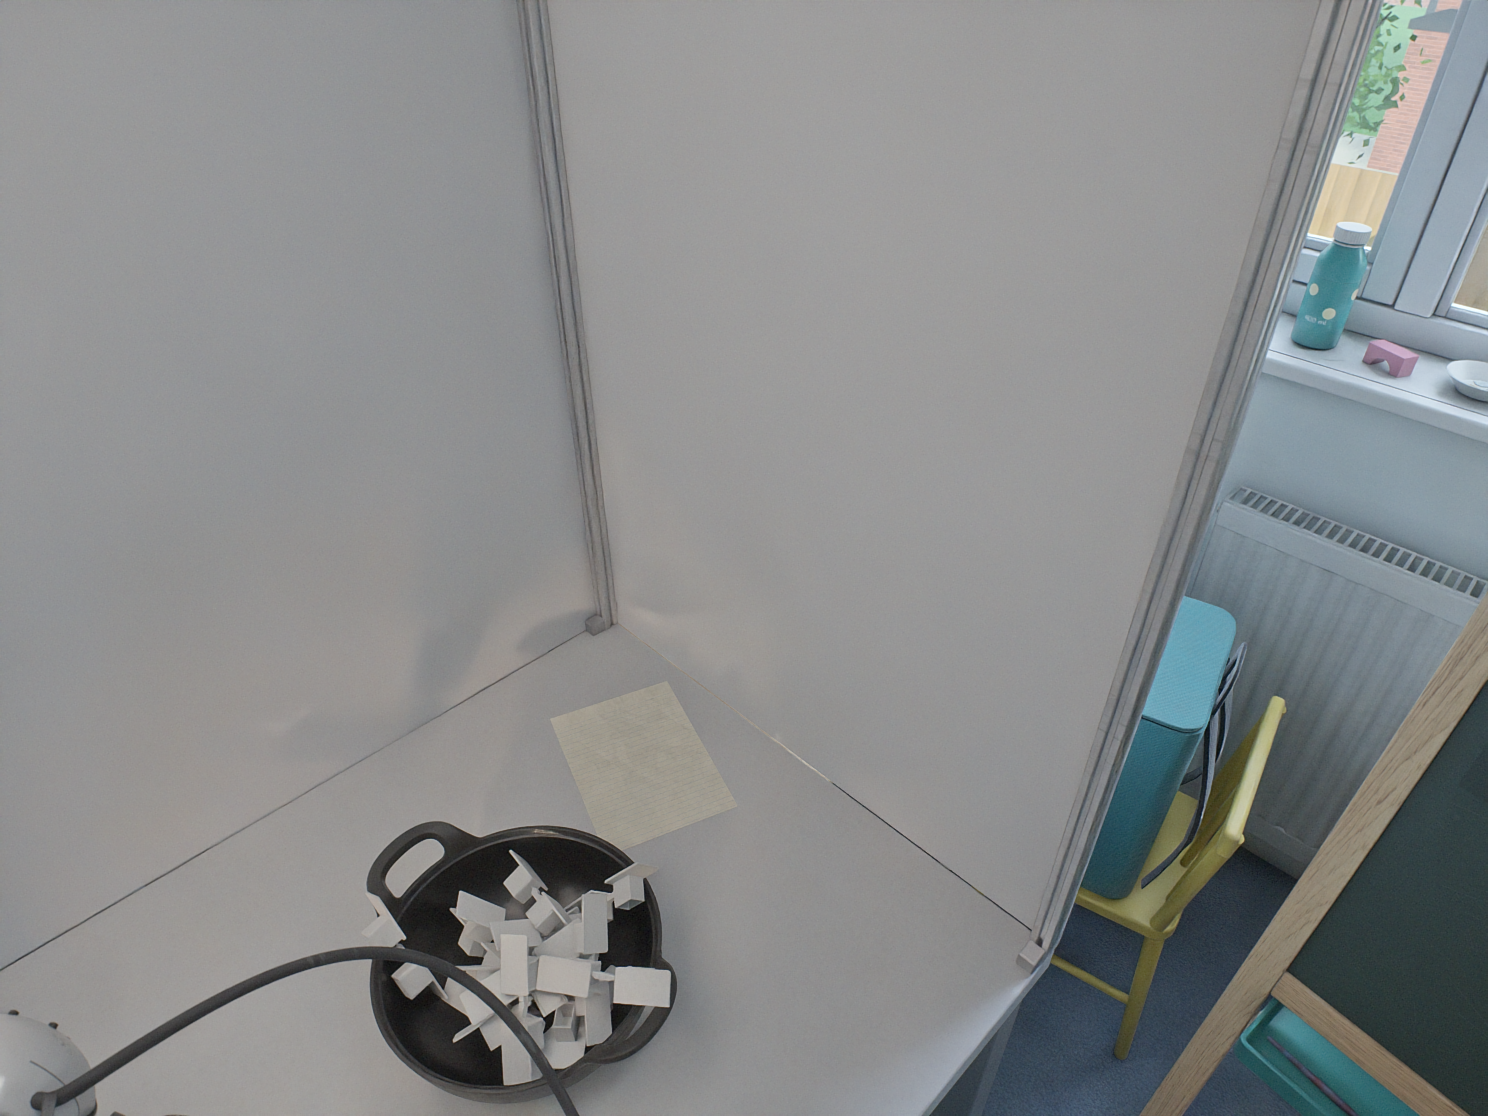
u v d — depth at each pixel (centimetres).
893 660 84.9
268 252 74.9
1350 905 101.8
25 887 82.5
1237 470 149.4
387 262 82.4
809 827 96.9
